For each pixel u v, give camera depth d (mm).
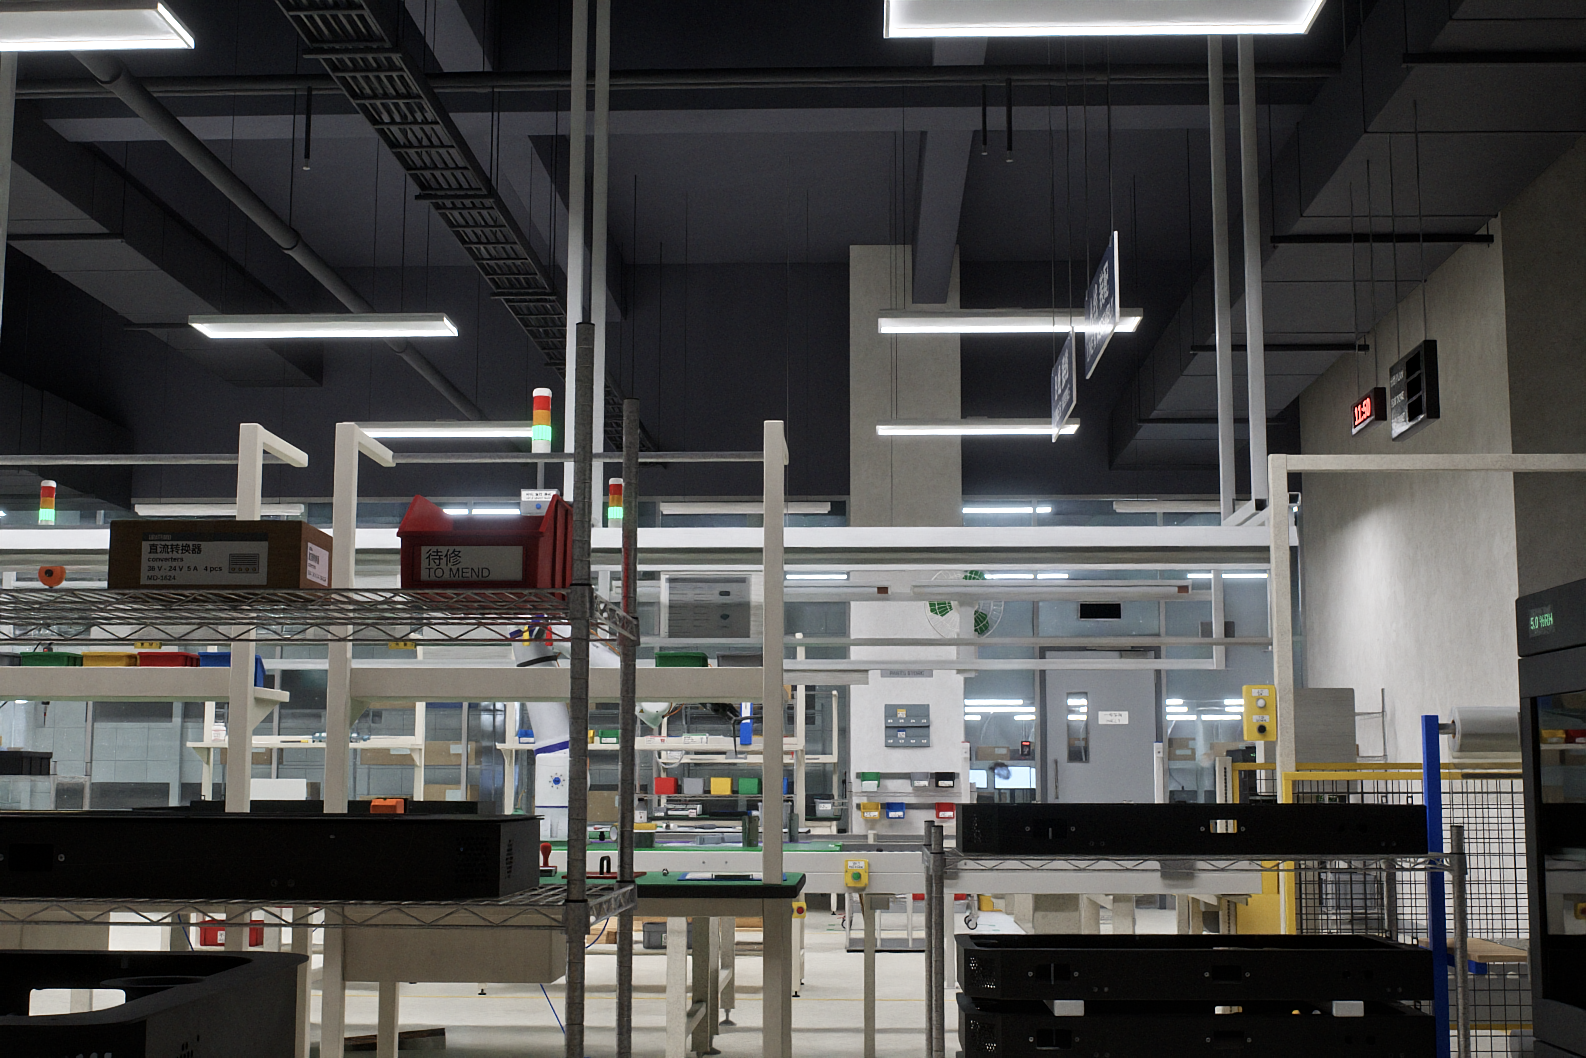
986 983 4047
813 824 15514
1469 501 11898
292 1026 1346
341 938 4060
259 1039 1263
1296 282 10360
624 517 3089
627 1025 2986
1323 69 8371
